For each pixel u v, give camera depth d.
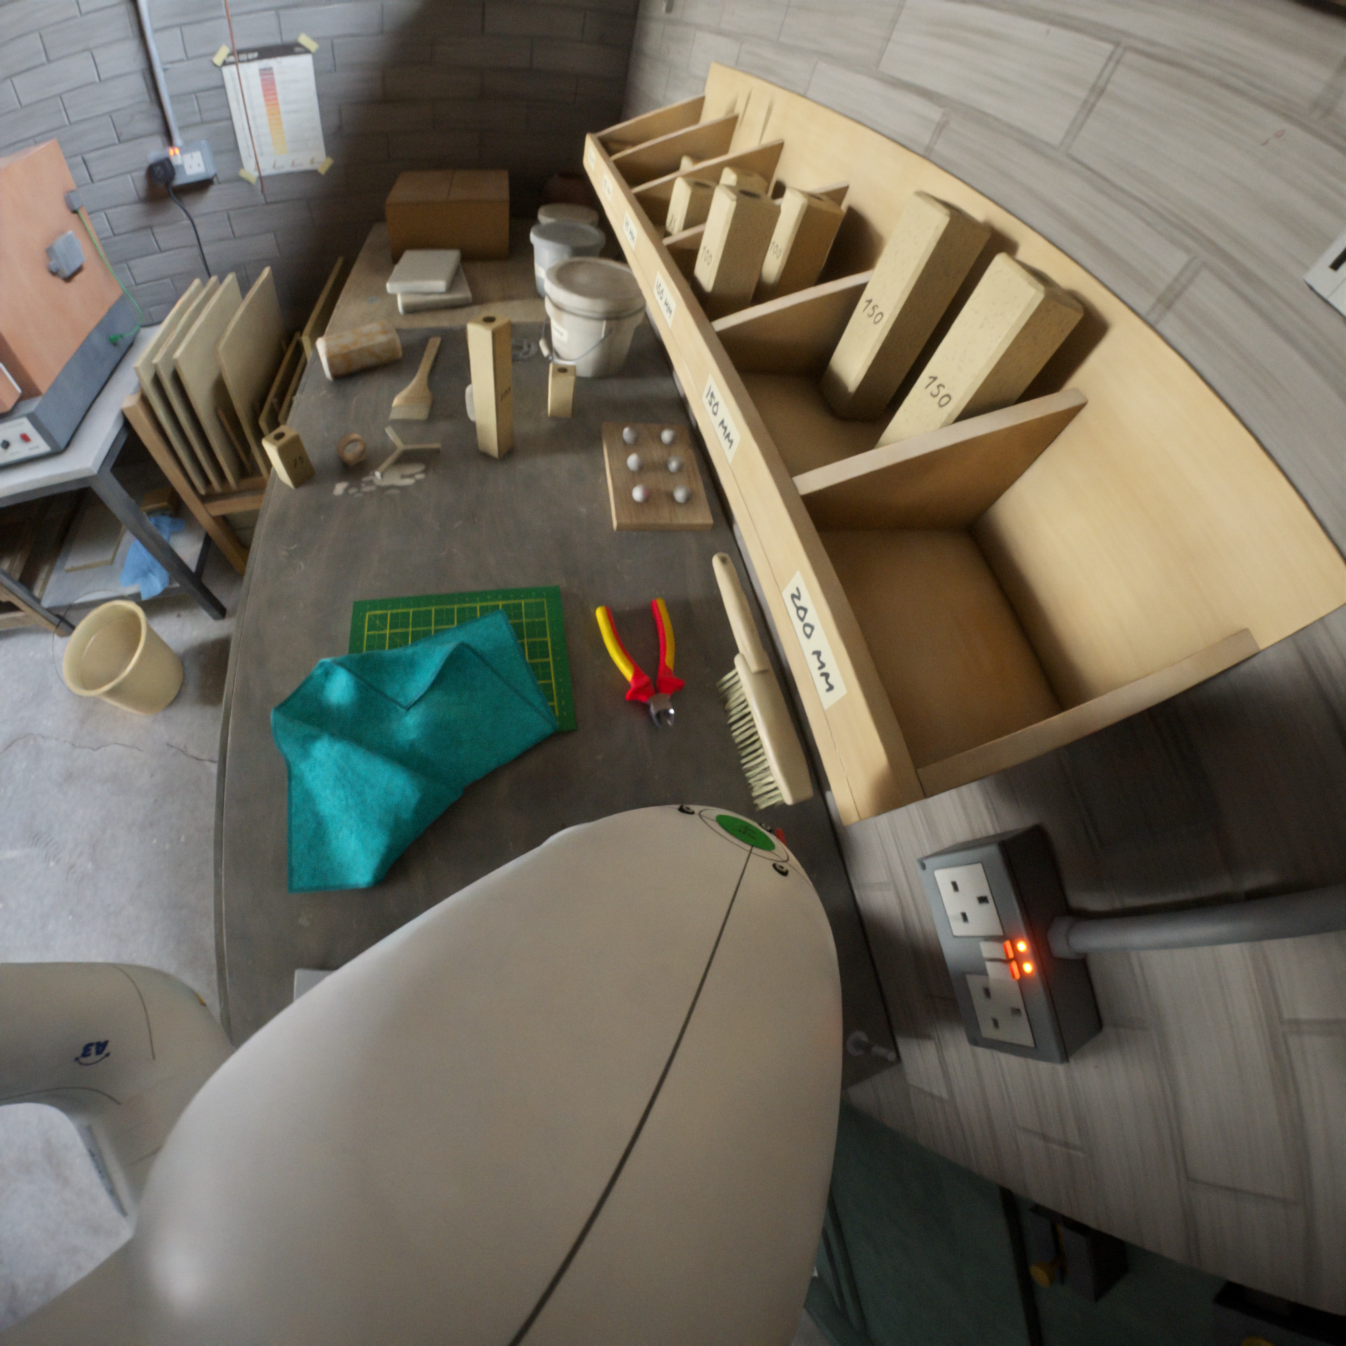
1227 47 0.086
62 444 0.711
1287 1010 0.123
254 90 0.635
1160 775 0.203
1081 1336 0.212
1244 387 0.142
